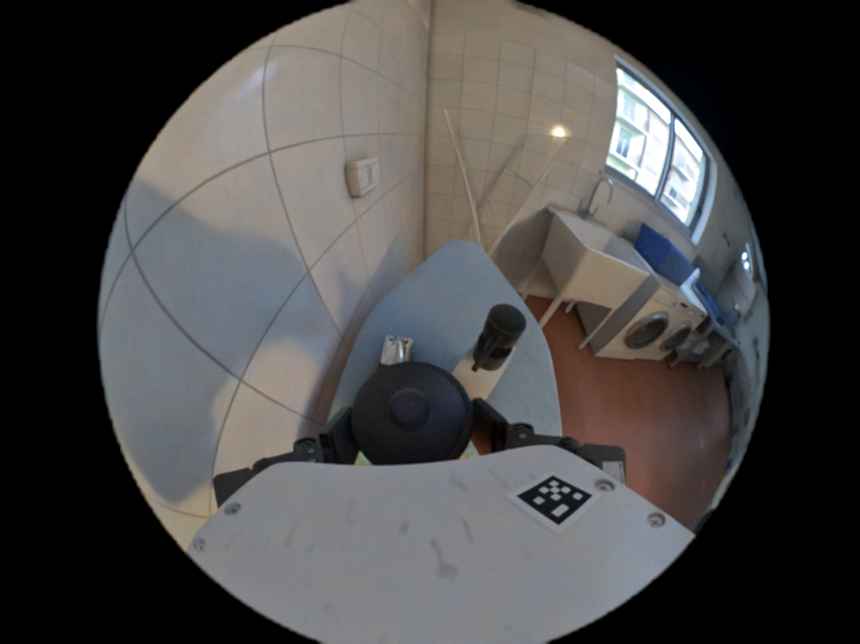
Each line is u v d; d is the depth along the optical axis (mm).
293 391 271
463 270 487
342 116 213
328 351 382
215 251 111
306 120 148
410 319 384
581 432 984
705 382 982
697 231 587
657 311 829
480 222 1290
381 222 565
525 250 1401
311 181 225
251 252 162
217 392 126
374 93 255
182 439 62
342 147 261
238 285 153
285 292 238
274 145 127
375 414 97
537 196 1049
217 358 130
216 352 129
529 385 306
